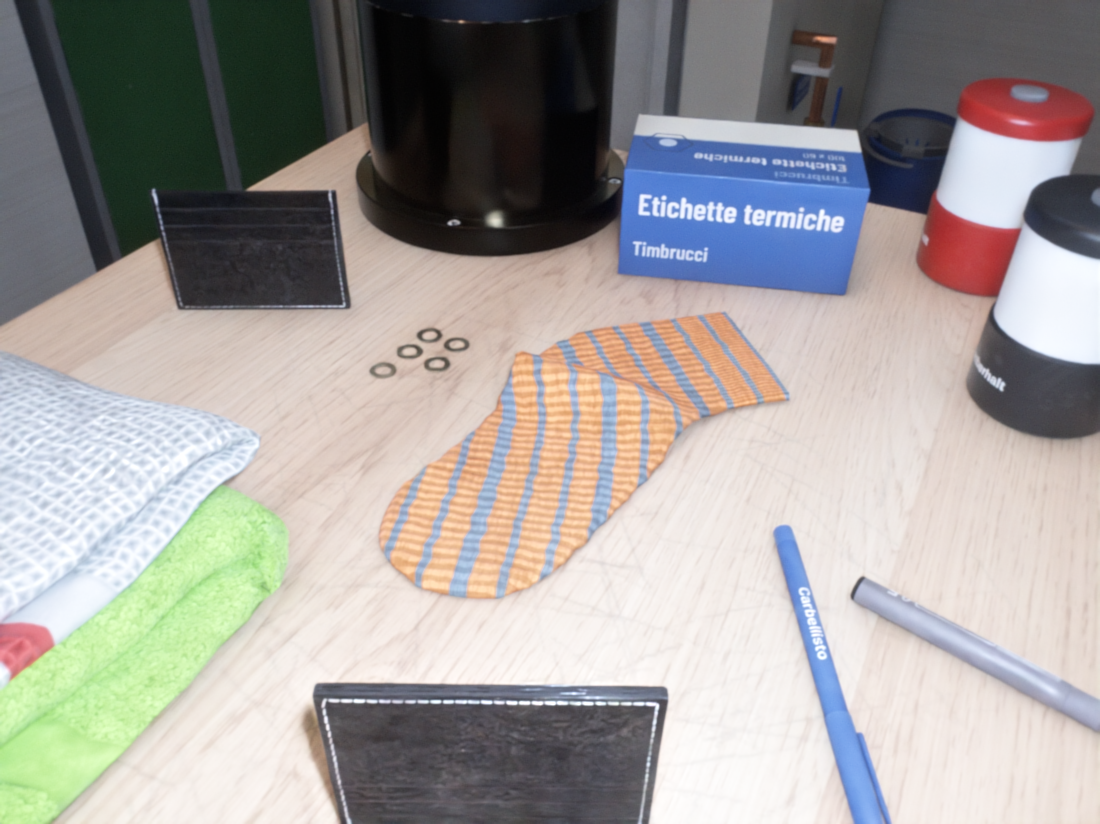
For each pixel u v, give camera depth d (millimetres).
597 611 395
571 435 476
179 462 378
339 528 430
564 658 376
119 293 585
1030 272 456
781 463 470
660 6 1754
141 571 356
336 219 539
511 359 536
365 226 658
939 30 2683
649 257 601
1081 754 346
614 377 488
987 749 347
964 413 504
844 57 2412
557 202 631
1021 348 470
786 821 325
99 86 1649
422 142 602
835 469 467
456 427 488
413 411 498
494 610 394
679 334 549
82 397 419
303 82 2103
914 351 549
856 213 562
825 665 364
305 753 342
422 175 616
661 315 575
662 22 1768
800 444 482
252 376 520
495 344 548
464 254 626
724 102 1809
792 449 478
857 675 372
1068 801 332
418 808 310
